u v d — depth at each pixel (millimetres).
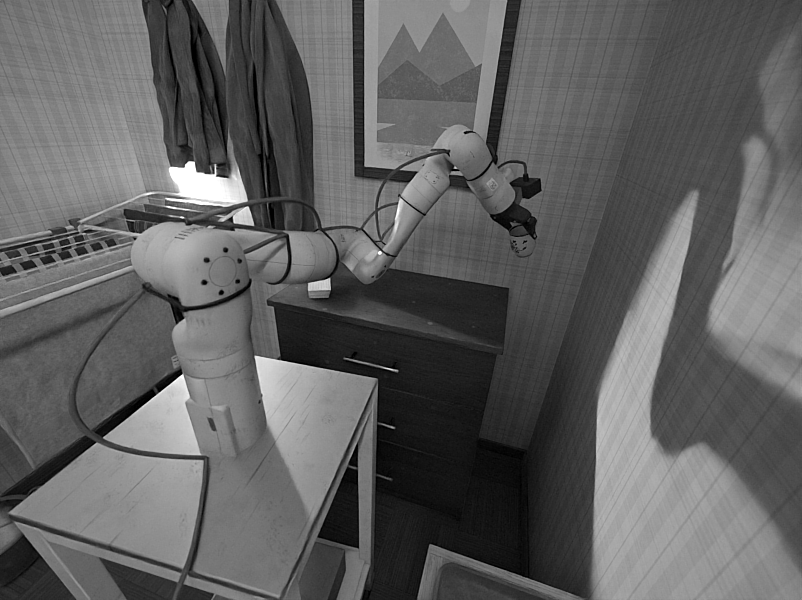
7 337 813
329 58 1061
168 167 1411
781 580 287
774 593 291
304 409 601
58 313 902
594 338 889
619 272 800
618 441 638
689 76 634
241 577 377
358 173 1168
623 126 924
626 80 882
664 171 663
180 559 389
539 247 1122
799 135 356
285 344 1106
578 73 903
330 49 1049
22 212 1130
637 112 892
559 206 1053
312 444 537
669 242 589
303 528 426
